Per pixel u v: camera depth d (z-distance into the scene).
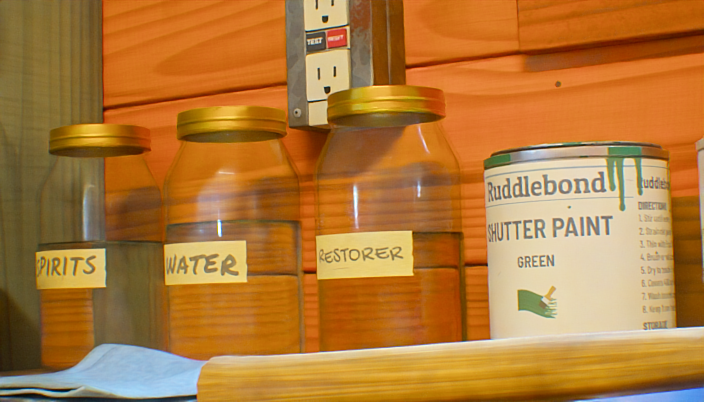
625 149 0.702
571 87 0.847
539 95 0.859
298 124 0.899
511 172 0.719
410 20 0.913
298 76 0.901
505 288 0.722
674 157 0.808
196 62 1.010
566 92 0.849
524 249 0.710
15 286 0.957
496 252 0.731
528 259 0.708
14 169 0.965
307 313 0.945
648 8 0.802
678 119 0.808
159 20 1.032
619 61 0.831
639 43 0.824
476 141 0.882
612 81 0.832
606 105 0.834
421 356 0.471
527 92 0.864
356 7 0.879
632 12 0.808
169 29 1.027
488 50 0.880
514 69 0.869
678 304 0.780
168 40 1.026
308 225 0.949
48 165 0.996
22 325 0.960
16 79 0.972
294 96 0.902
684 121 0.806
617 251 0.696
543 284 0.702
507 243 0.721
